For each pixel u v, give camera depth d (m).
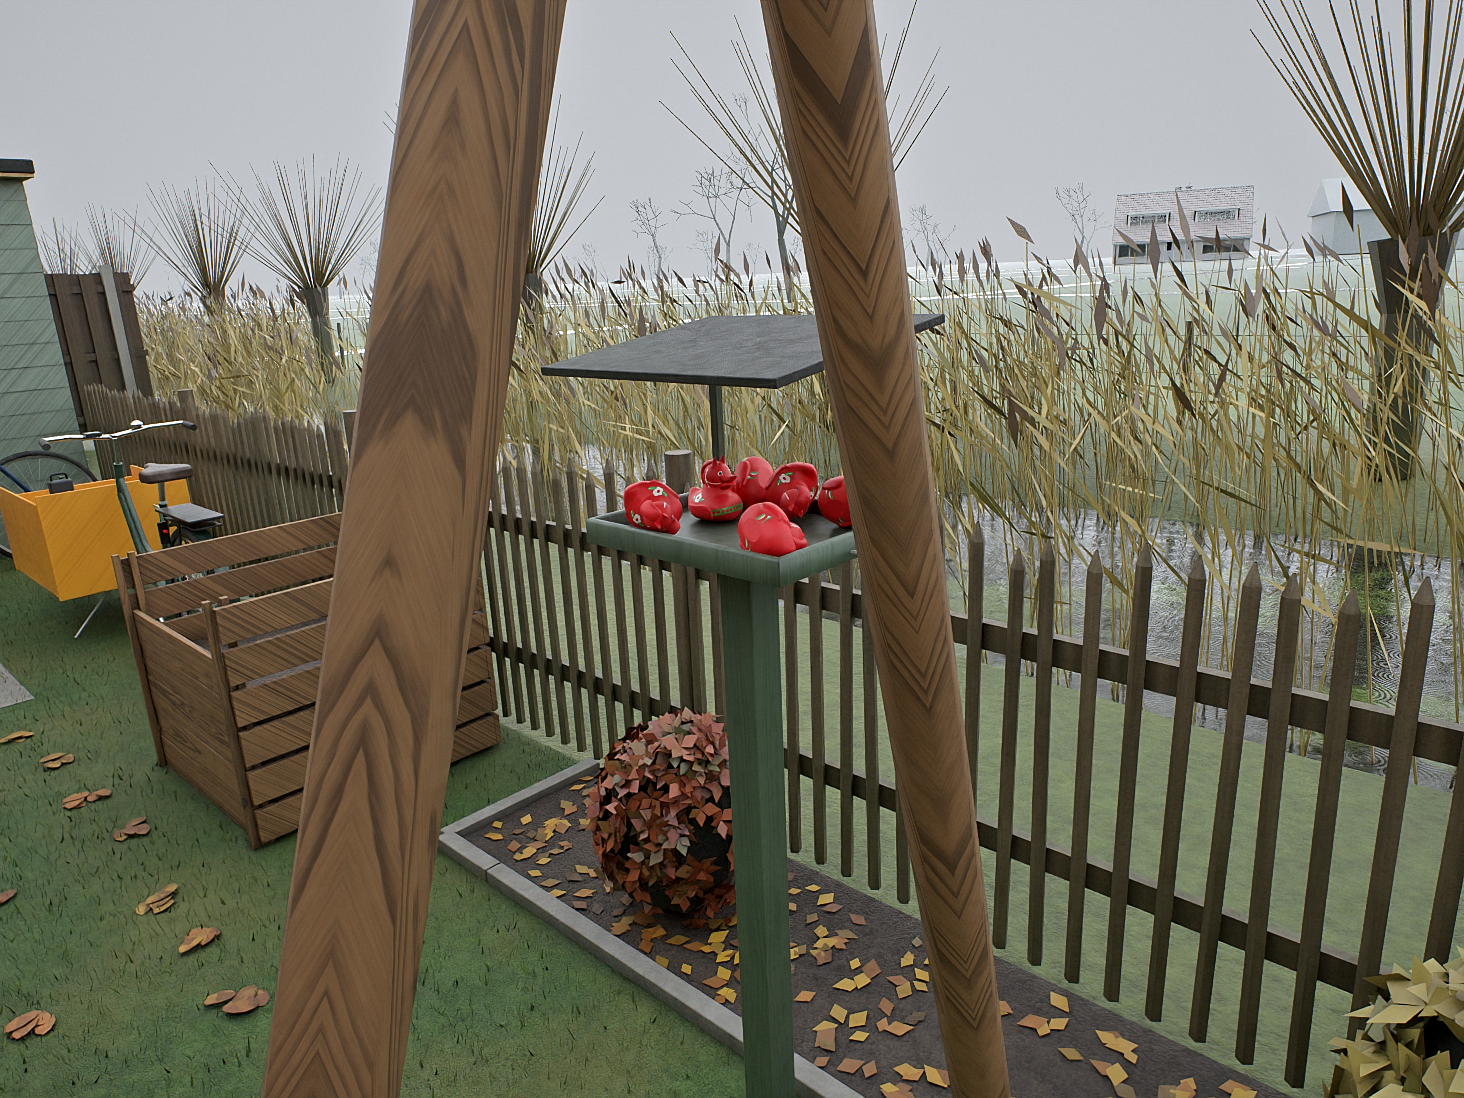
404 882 0.518
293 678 2.753
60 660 4.323
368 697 0.493
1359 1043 1.373
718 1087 1.879
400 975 0.532
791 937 2.283
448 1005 2.136
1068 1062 1.891
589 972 2.217
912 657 0.897
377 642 0.490
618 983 2.178
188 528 3.673
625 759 2.277
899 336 0.756
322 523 3.584
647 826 2.235
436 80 0.469
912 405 0.786
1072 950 2.049
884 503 0.821
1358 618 1.545
